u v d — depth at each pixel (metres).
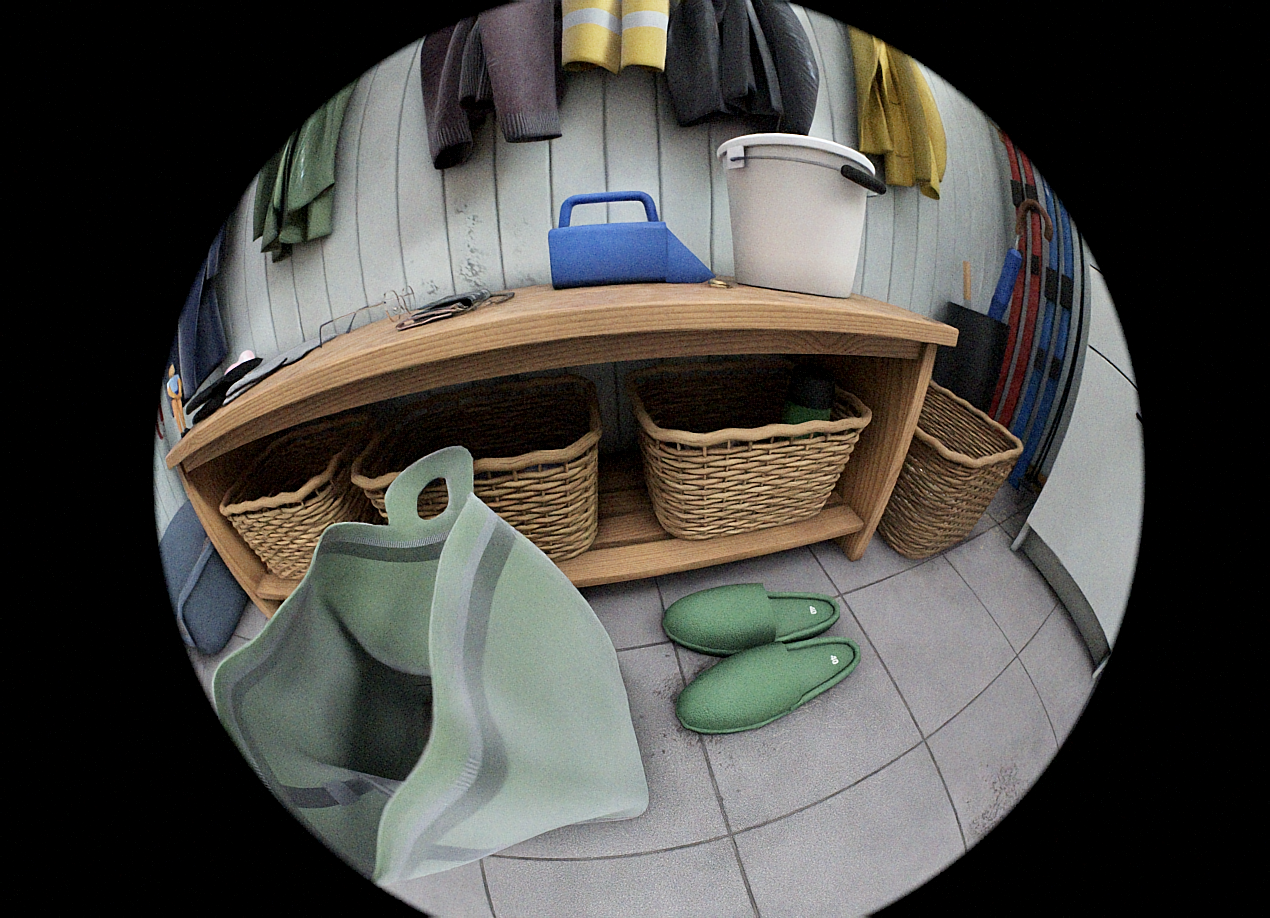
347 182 0.325
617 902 0.178
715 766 0.338
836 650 0.437
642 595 0.571
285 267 0.363
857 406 0.499
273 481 0.479
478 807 0.095
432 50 0.164
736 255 0.426
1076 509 0.345
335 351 0.280
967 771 0.224
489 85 0.244
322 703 0.189
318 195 0.286
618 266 0.408
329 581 0.244
